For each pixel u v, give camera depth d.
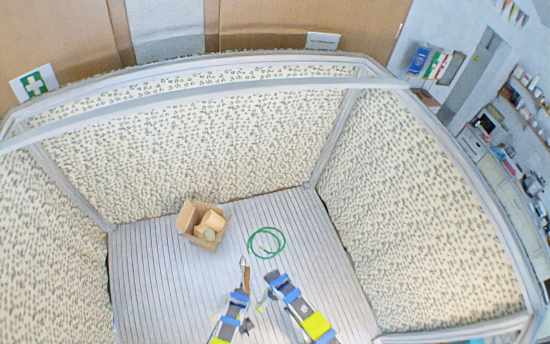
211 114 0.812
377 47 0.906
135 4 0.519
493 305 0.379
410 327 0.739
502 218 0.354
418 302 0.716
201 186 1.167
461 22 0.865
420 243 0.700
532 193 1.405
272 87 0.494
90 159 0.752
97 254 0.969
